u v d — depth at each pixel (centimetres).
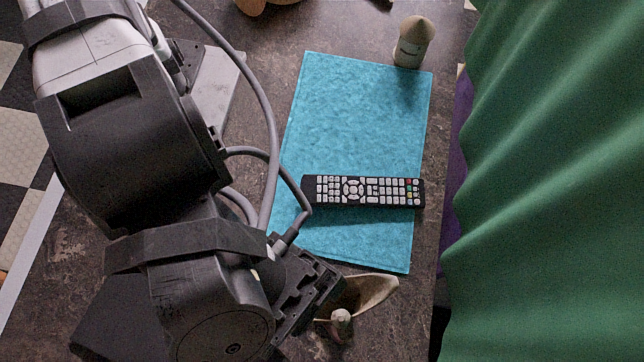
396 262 63.3
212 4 80.7
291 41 77.8
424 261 63.8
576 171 32.1
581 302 30.0
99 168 21.3
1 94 173.0
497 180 51.1
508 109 54.0
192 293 19.9
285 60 76.3
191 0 81.0
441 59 76.6
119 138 21.5
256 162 69.3
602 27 35.8
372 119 71.8
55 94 21.9
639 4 30.2
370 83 74.2
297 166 68.7
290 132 70.8
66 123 21.5
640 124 27.3
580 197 30.6
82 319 59.7
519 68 50.1
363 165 68.8
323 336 60.0
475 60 71.7
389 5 80.1
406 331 60.3
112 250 23.9
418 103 72.9
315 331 60.3
